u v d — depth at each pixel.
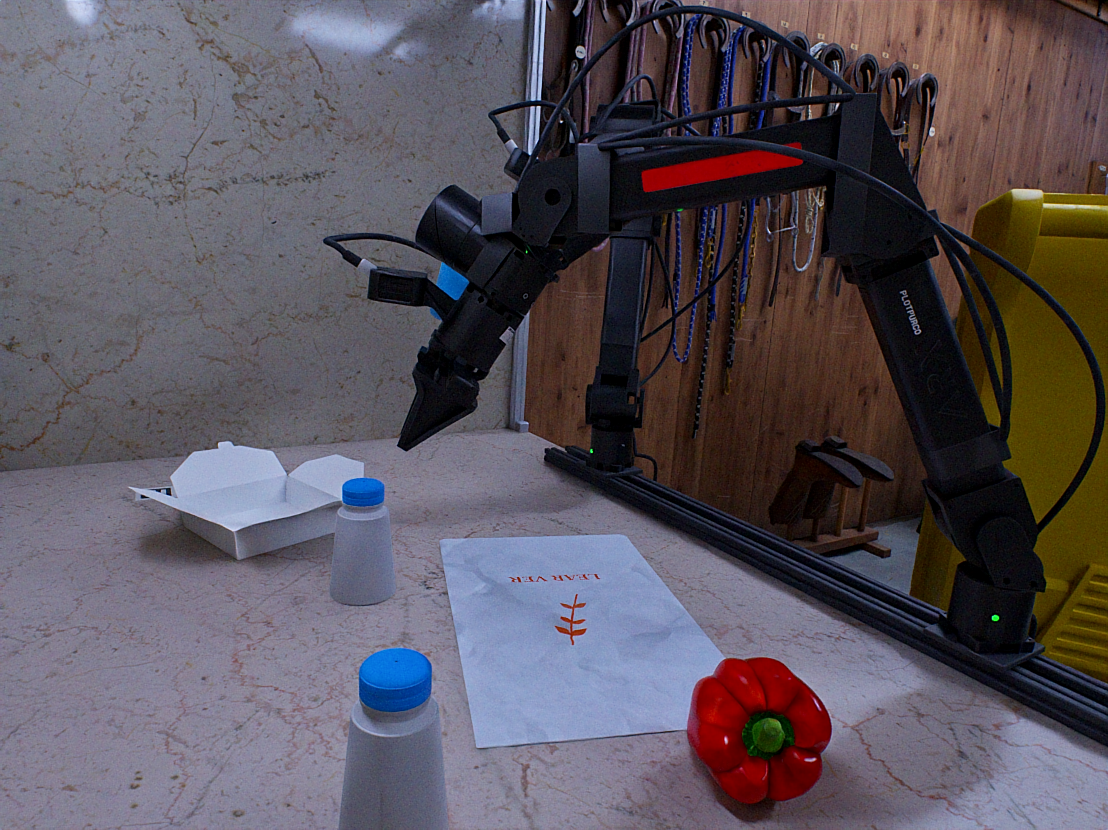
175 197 1.014
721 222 2.403
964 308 2.155
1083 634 1.754
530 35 1.231
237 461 0.899
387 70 1.128
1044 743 0.530
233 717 0.509
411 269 1.215
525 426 1.350
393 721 0.381
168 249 1.023
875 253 0.547
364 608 0.673
